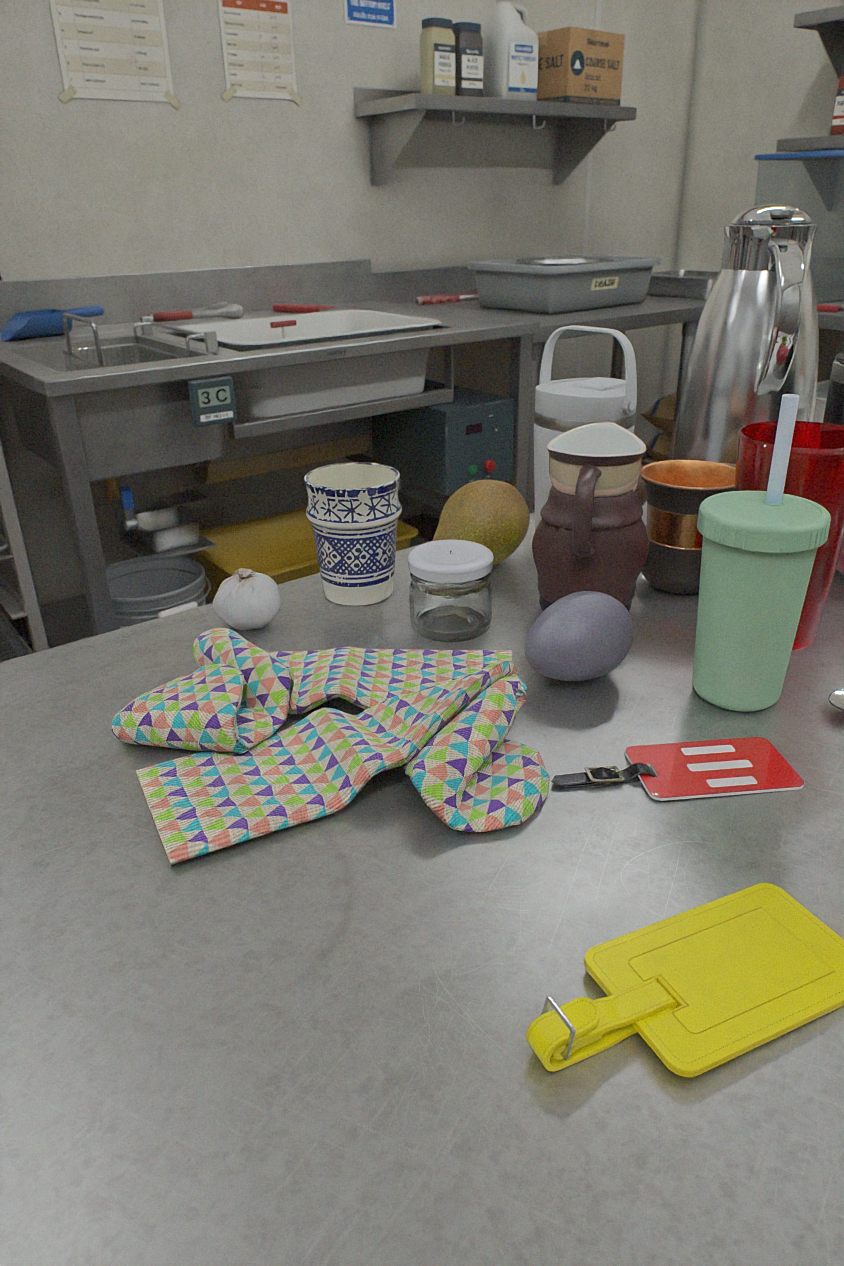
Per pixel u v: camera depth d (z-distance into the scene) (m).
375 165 2.676
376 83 2.603
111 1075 0.332
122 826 0.466
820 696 0.574
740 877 0.423
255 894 0.418
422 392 2.223
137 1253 0.275
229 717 0.502
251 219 2.516
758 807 0.471
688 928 0.386
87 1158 0.303
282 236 2.588
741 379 0.828
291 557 2.653
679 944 0.377
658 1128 0.309
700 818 0.463
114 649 0.652
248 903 0.413
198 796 0.473
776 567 0.504
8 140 2.100
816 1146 0.303
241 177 2.459
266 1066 0.334
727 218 3.399
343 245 2.716
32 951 0.388
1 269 2.182
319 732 0.513
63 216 2.225
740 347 0.821
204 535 2.469
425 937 0.392
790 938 0.382
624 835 0.452
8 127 2.091
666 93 3.298
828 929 0.387
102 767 0.515
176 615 0.705
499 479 2.359
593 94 2.757
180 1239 0.279
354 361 2.047
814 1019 0.349
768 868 0.428
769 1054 0.335
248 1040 0.345
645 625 0.674
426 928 0.396
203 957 0.383
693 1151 0.302
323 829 0.460
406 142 2.535
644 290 2.705
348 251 2.733
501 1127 0.311
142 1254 0.275
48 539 2.478
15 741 0.542
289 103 2.469
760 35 3.108
